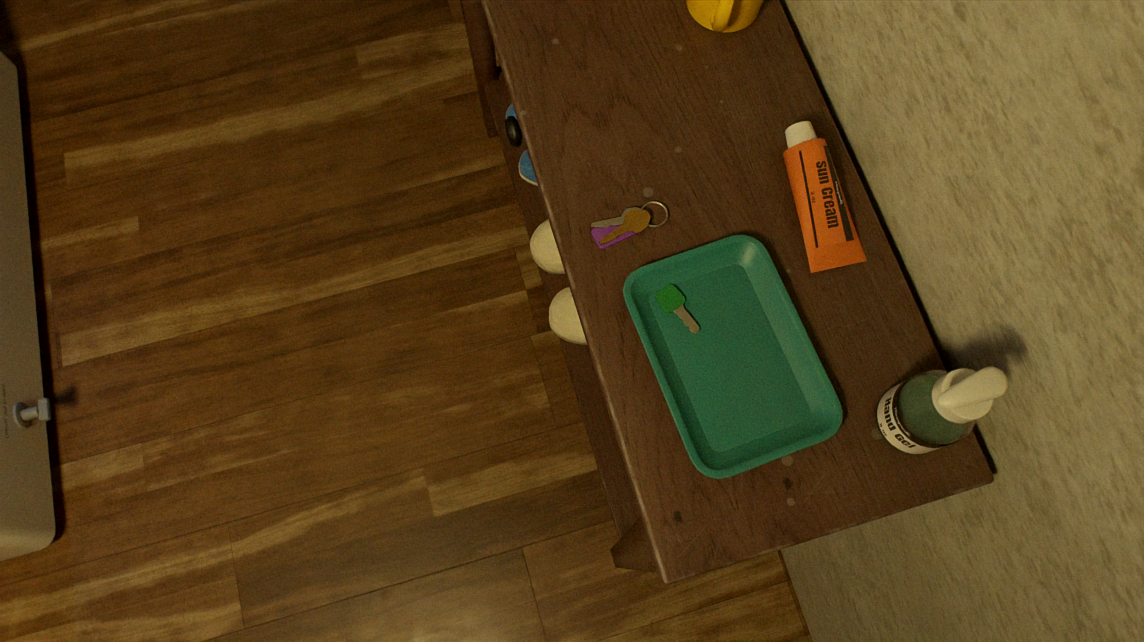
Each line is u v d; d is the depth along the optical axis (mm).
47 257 1581
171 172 1643
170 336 1532
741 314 708
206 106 1693
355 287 1567
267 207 1620
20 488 1309
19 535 1281
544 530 1426
